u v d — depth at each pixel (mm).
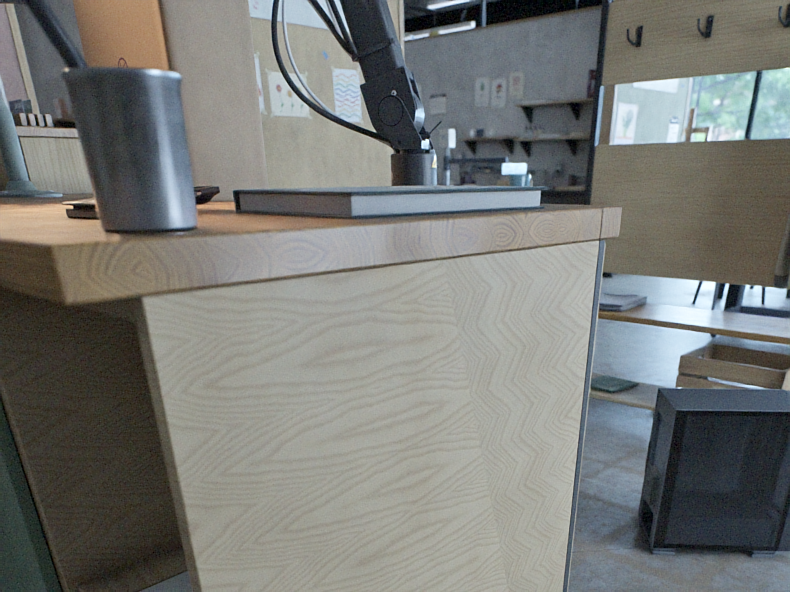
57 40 441
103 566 900
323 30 4124
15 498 814
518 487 862
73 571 873
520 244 710
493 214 670
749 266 2678
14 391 756
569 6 10118
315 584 659
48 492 818
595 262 819
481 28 7766
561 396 864
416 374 663
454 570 821
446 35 8109
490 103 8033
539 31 7341
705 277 2806
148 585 882
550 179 7859
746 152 2547
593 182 2985
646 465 2020
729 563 1901
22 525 838
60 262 411
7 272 468
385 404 646
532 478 879
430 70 8426
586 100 7046
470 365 716
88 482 849
